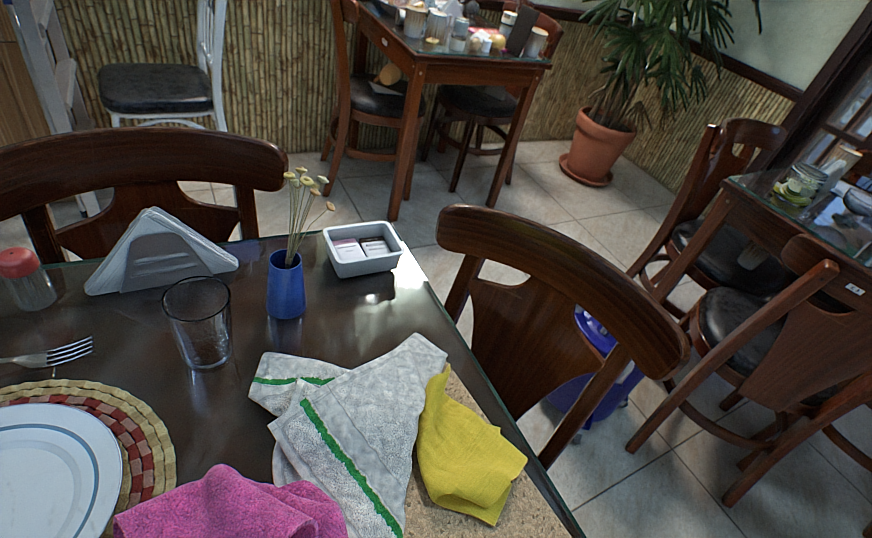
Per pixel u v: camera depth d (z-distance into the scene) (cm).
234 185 79.7
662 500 138.3
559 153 316.1
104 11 163.5
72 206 174.1
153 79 164.6
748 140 163.7
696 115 287.3
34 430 41.8
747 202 132.7
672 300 217.0
